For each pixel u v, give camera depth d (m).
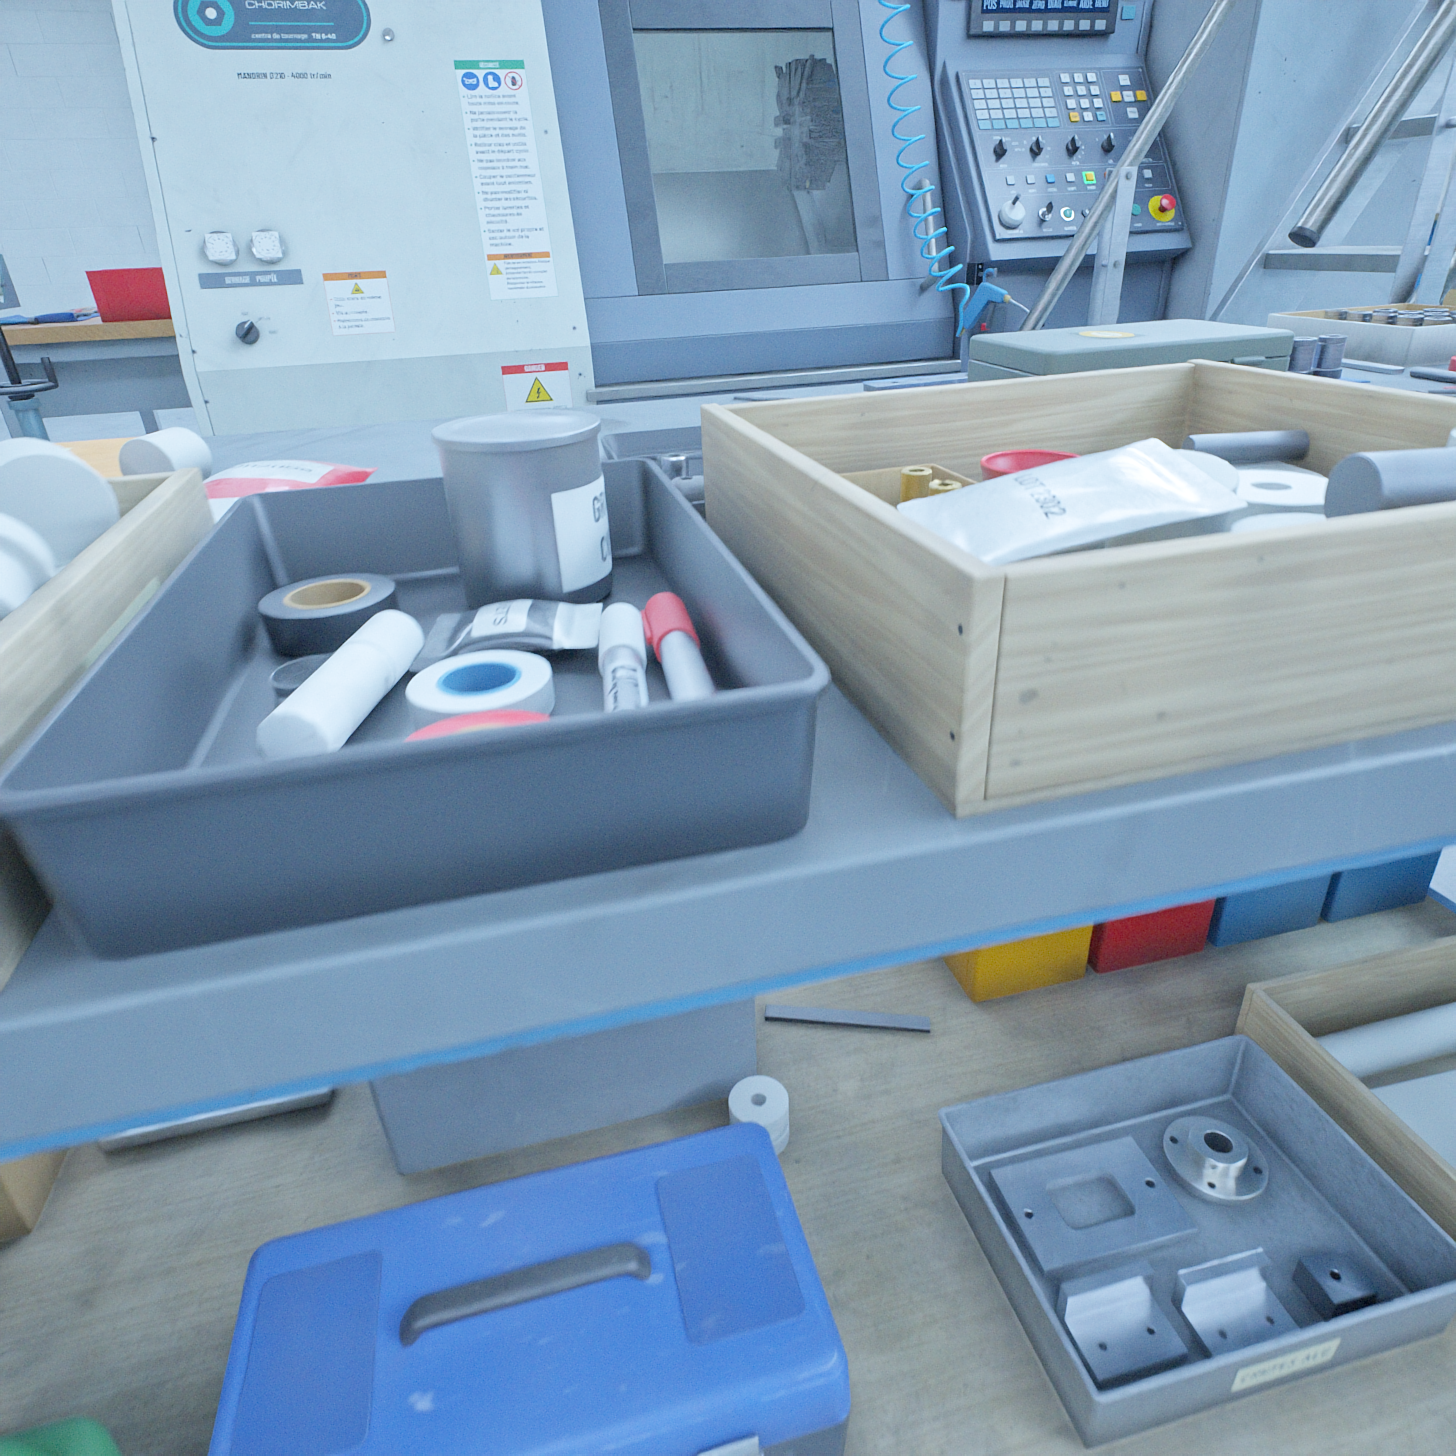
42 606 0.299
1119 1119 0.965
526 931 0.262
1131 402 0.591
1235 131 2.186
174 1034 0.248
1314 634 0.301
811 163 2.534
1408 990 1.058
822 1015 1.106
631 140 2.179
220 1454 0.580
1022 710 0.284
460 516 0.444
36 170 7.476
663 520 0.486
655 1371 0.610
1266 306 2.175
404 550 0.517
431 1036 0.270
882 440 0.558
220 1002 0.248
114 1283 0.866
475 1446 0.577
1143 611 0.280
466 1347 0.628
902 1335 0.795
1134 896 0.317
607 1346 0.624
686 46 2.850
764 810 0.279
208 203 1.981
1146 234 2.313
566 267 2.140
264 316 2.016
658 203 2.936
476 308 2.104
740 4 2.213
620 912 0.267
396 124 2.047
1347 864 0.391
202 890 0.247
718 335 2.251
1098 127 2.326
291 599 0.444
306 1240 0.700
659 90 2.881
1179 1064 0.953
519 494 0.429
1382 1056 0.985
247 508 0.482
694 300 2.232
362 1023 0.262
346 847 0.251
